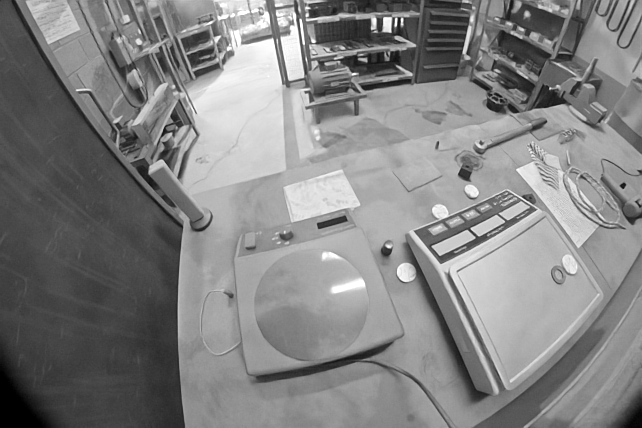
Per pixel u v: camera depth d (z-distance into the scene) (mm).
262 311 301
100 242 270
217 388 265
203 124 2370
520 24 1988
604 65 1193
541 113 762
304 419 237
